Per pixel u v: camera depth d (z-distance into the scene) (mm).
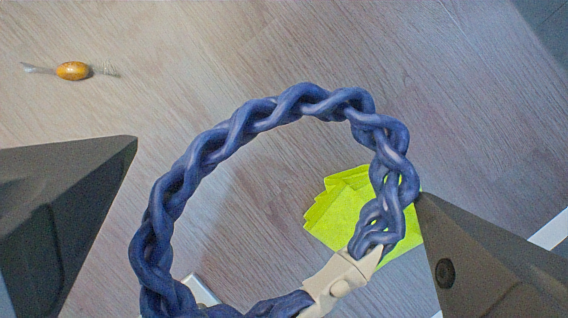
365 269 113
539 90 418
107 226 410
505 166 425
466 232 96
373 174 128
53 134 398
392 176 120
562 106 421
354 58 406
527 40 413
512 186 427
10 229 55
